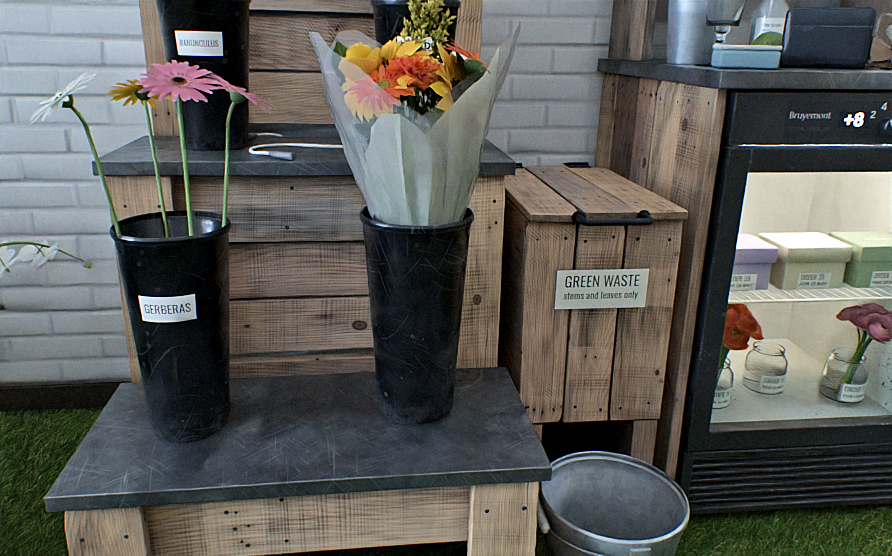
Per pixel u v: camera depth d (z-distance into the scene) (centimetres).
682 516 111.6
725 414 146.7
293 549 97.3
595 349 123.9
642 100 143.7
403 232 91.8
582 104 171.0
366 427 102.6
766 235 142.6
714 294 123.9
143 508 91.5
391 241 93.2
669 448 134.7
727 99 116.0
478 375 118.8
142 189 107.2
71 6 151.6
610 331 123.1
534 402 125.8
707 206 120.4
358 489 91.6
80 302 171.2
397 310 96.8
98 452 96.0
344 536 97.7
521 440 100.1
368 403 109.2
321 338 123.1
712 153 117.5
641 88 144.2
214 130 113.9
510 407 108.8
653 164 139.3
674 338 131.0
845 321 162.4
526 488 96.3
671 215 116.3
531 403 125.8
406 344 98.4
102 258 168.6
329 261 118.9
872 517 142.8
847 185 160.8
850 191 159.8
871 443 138.5
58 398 176.6
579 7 163.9
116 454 95.6
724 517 143.7
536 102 169.8
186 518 93.9
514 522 97.7
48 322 172.0
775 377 151.4
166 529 94.0
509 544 98.7
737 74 111.4
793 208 173.5
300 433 100.9
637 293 120.9
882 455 140.2
